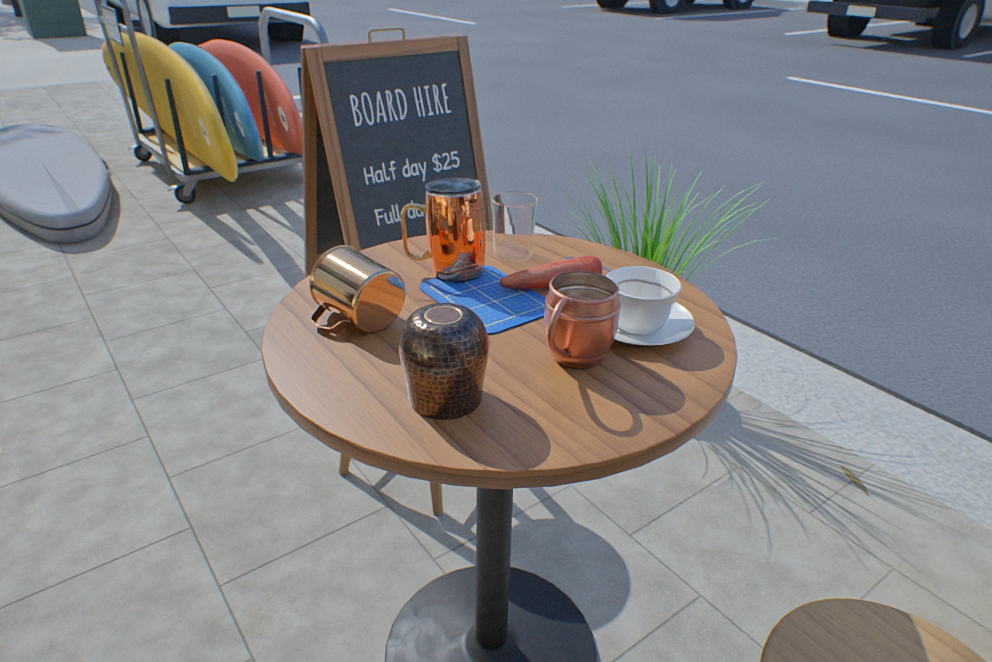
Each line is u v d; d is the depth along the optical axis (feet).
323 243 8.116
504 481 2.164
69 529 5.044
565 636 4.261
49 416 6.210
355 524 5.126
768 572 4.791
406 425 2.337
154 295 8.299
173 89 10.297
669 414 2.412
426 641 4.208
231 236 9.941
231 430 6.072
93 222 9.730
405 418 2.371
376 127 6.913
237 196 11.449
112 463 5.675
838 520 5.231
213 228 10.200
